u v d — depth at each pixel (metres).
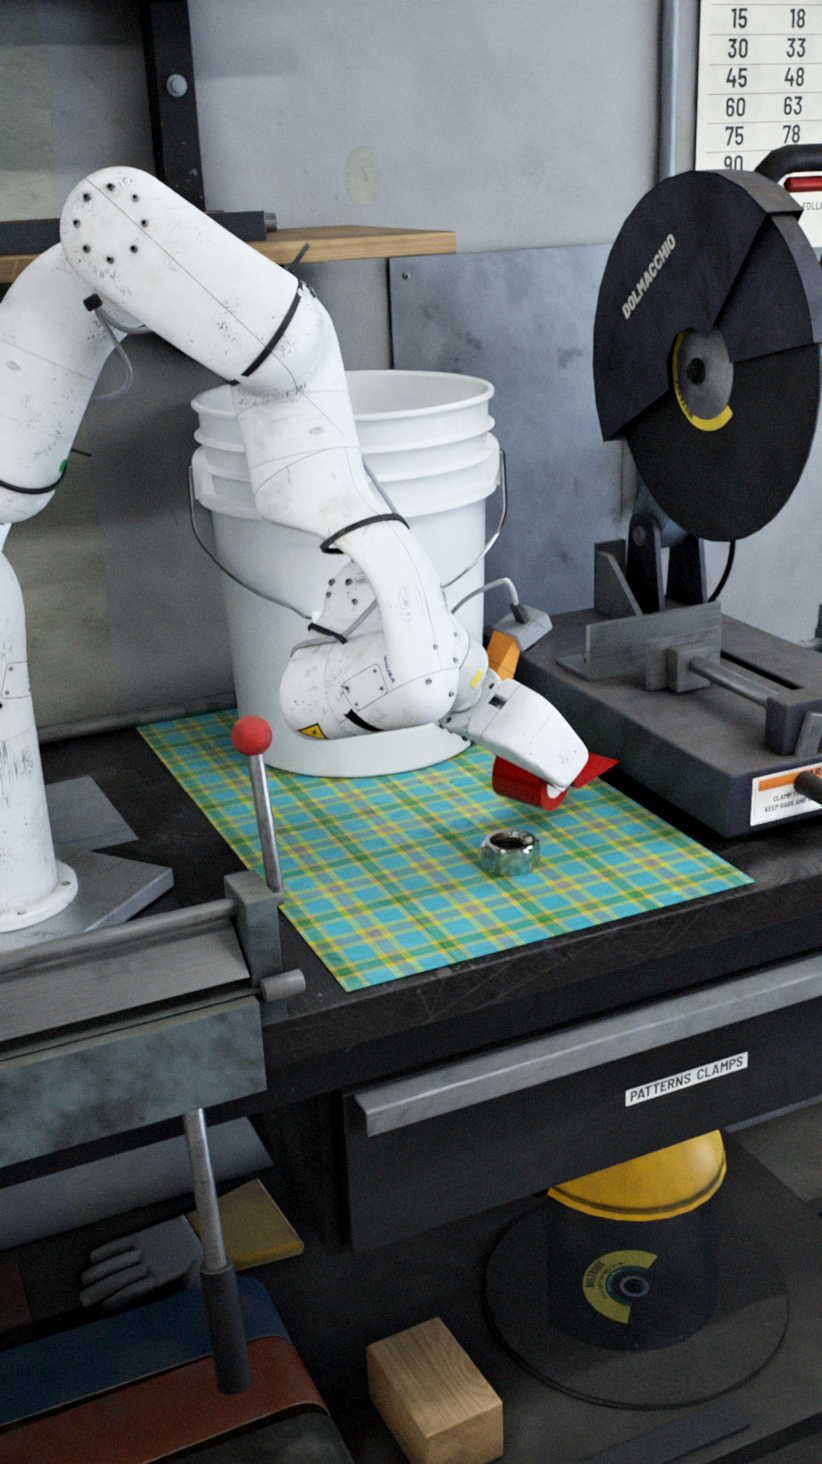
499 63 1.637
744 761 1.303
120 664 1.676
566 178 1.715
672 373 1.567
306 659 1.095
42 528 1.588
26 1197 1.851
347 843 1.345
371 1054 1.163
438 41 1.600
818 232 1.877
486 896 1.240
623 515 1.899
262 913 1.041
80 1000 1.011
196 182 1.497
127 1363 1.555
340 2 1.543
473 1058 1.206
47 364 1.068
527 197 1.702
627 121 1.724
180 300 0.985
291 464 1.052
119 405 1.581
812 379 1.364
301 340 0.992
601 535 1.886
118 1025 1.021
